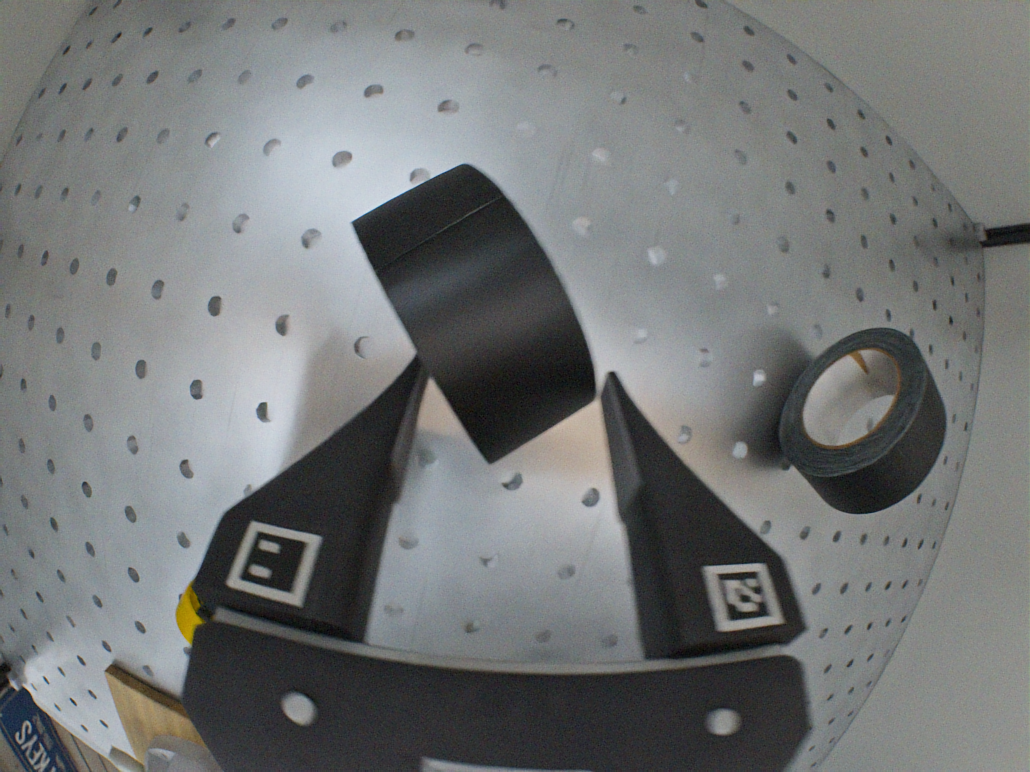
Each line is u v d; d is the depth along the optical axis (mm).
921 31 170
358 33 223
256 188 223
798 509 310
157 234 211
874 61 244
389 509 118
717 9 269
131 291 210
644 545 113
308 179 229
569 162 257
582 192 260
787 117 287
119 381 212
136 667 218
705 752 60
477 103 244
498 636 271
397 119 236
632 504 127
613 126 260
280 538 88
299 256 233
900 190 320
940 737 230
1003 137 198
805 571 320
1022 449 283
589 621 282
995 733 151
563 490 271
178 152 207
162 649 225
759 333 290
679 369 280
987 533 308
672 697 70
